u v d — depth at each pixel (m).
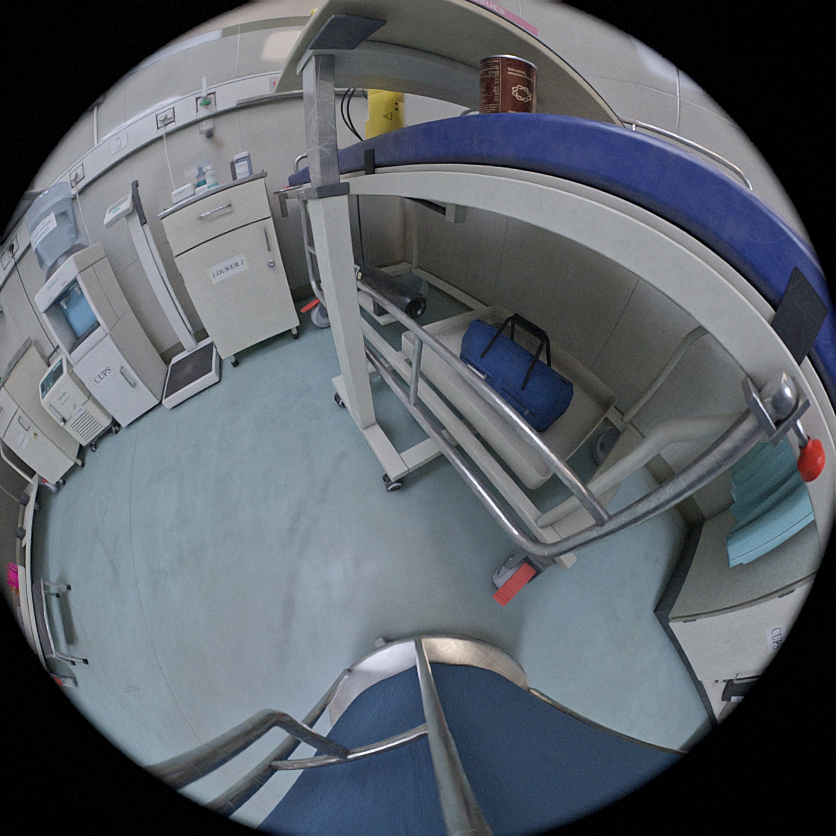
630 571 0.490
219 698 0.250
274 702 0.295
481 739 0.072
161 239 0.652
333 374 1.007
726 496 0.351
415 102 0.643
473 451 0.542
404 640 0.357
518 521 0.644
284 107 0.482
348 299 0.404
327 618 0.483
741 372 0.260
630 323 0.602
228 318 0.853
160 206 0.523
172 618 0.379
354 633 0.463
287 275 1.277
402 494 0.705
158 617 0.360
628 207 0.093
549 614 0.466
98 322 0.462
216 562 0.535
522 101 0.108
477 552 0.597
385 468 0.640
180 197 0.471
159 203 0.507
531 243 0.792
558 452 0.528
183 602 0.427
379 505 0.684
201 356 1.017
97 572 0.345
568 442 0.544
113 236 0.420
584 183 0.113
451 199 0.214
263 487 0.702
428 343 0.339
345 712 0.168
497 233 0.900
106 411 0.707
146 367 0.824
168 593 0.428
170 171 0.402
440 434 0.440
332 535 0.626
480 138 0.147
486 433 0.538
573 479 0.208
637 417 0.705
